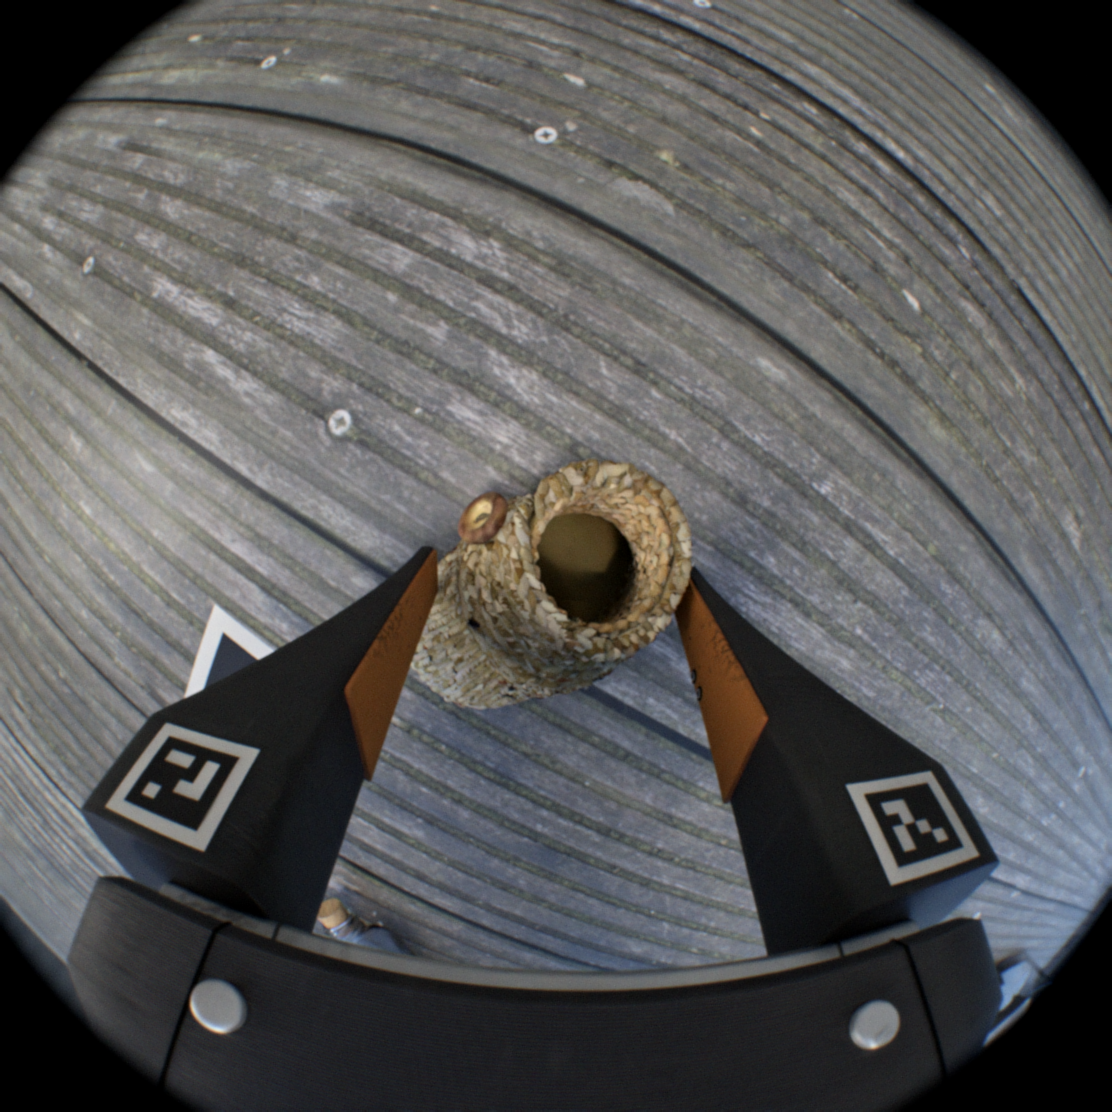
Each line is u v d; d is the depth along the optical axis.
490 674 0.144
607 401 0.172
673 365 0.170
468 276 0.165
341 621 0.094
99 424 0.172
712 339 0.168
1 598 0.186
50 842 0.217
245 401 0.172
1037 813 0.204
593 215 0.161
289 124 0.152
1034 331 0.160
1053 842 0.211
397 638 0.103
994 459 0.172
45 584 0.184
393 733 0.190
